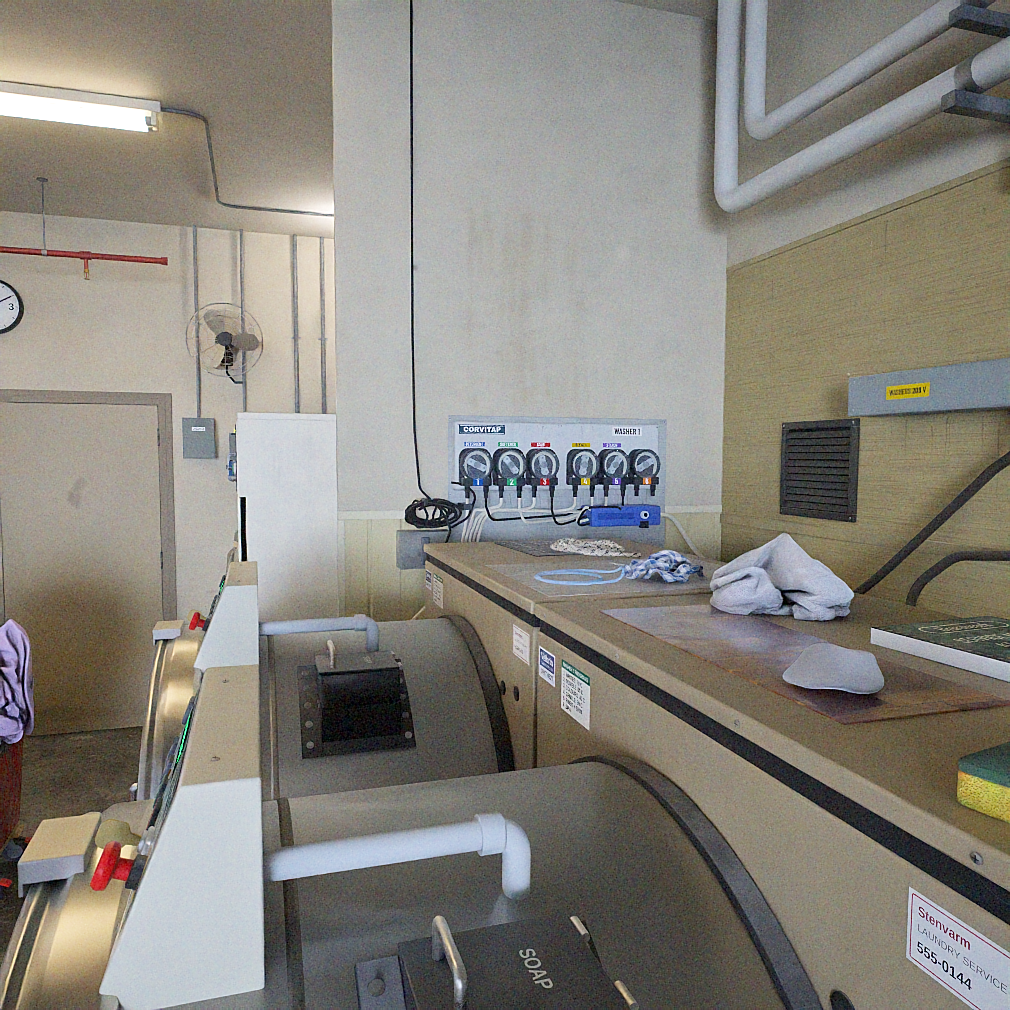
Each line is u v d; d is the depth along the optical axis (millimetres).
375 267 2396
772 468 2522
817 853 647
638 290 2663
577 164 2568
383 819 790
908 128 1790
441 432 2491
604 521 2554
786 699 784
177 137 3695
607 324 2637
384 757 1362
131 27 2741
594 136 2579
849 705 758
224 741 653
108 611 5153
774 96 2489
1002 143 1737
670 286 2697
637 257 2653
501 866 721
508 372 2544
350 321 2384
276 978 599
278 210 4758
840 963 623
